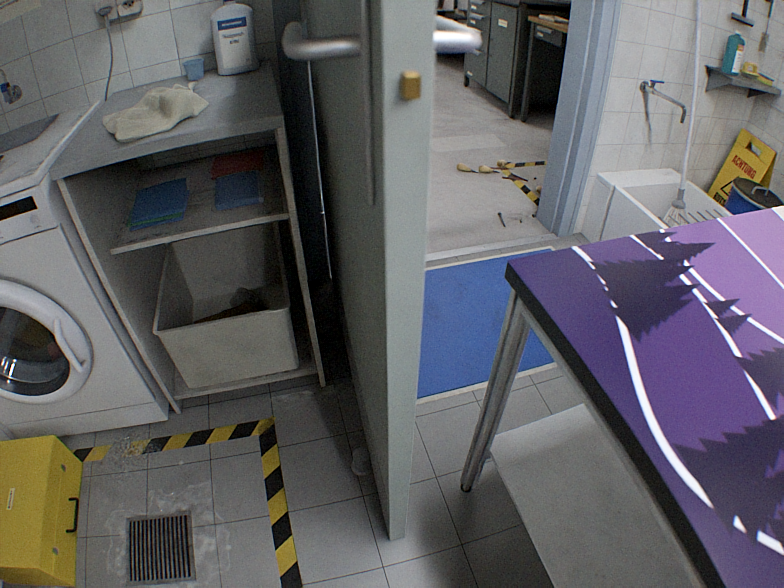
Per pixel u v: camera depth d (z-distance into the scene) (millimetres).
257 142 1319
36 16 828
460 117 3043
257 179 1116
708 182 1979
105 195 952
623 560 730
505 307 1600
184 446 1196
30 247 762
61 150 787
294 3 1054
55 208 751
